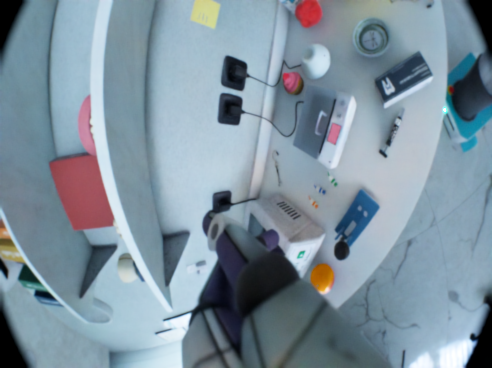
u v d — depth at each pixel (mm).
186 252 499
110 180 104
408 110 108
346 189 253
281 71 388
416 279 292
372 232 193
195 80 288
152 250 239
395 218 148
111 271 304
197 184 414
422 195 339
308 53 258
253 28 294
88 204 154
